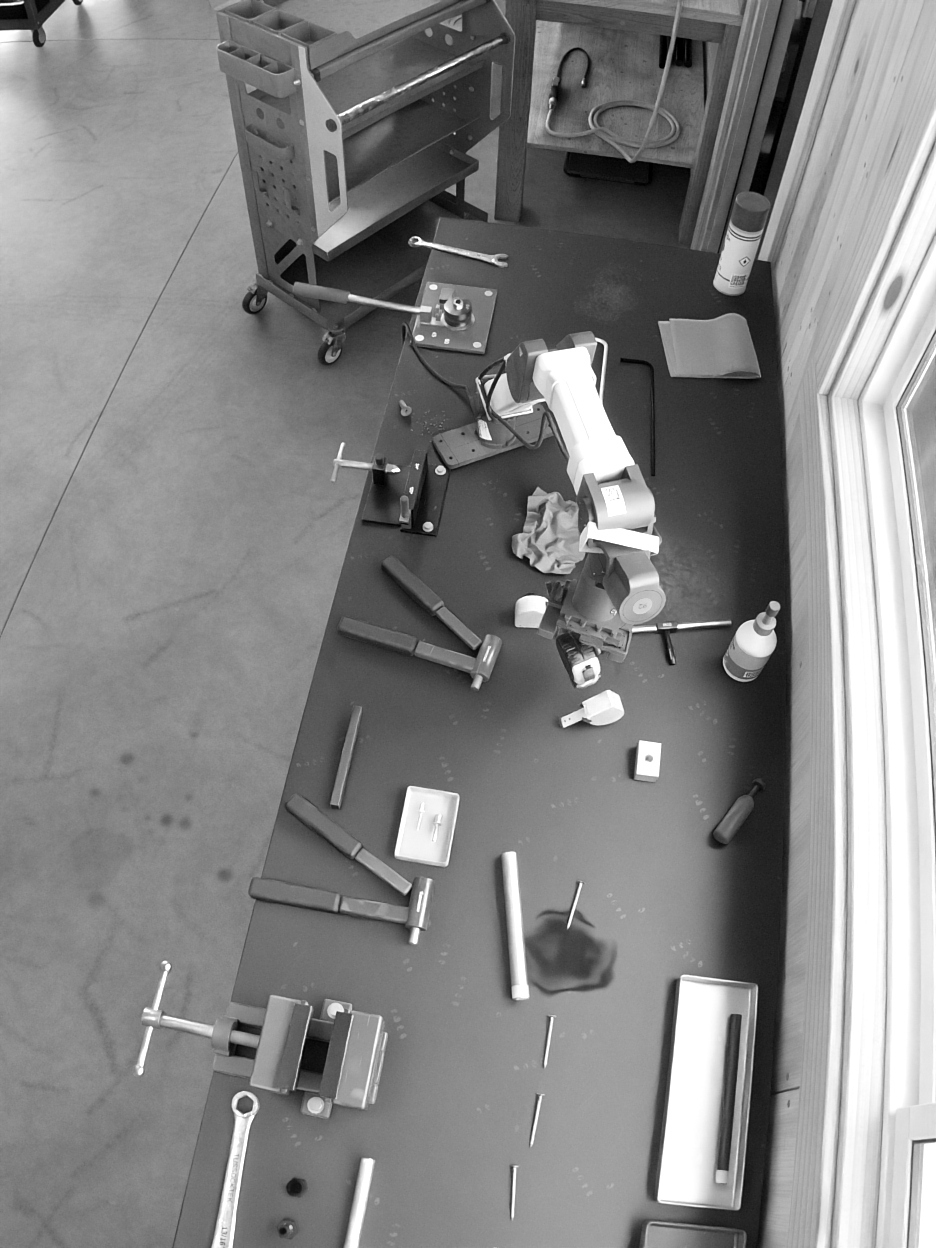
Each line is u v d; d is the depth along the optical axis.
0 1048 1.982
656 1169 1.085
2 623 2.535
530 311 1.819
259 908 1.253
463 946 1.229
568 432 1.166
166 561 2.635
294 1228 1.028
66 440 2.861
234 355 3.034
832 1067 0.947
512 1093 1.135
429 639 1.458
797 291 1.702
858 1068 0.933
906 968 0.974
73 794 2.293
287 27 2.298
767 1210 1.066
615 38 3.600
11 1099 1.926
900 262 1.178
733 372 1.740
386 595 1.497
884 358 1.307
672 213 3.422
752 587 1.506
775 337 1.794
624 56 3.521
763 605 1.489
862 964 0.989
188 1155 1.882
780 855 1.287
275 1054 1.082
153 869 2.202
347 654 1.445
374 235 3.150
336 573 2.615
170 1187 1.847
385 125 2.849
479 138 2.879
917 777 1.080
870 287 1.238
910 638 1.169
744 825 1.310
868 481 1.317
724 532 1.559
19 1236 1.778
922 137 1.035
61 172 3.592
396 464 1.619
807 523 1.399
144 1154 1.880
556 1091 1.136
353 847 1.272
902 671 1.157
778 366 1.798
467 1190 1.076
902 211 1.127
